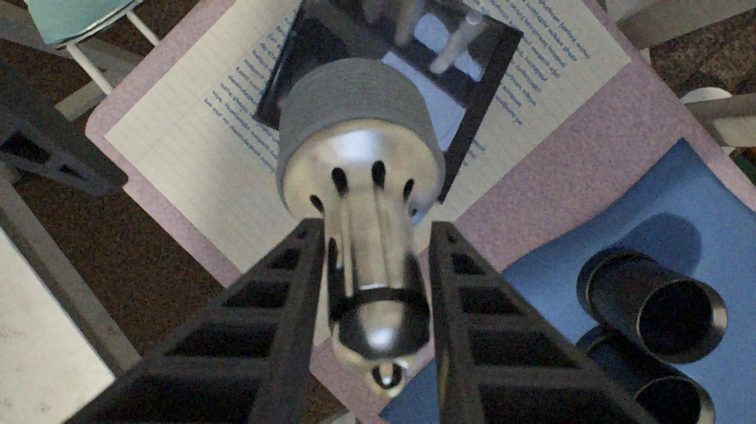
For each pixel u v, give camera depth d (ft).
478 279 0.259
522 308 0.237
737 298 1.107
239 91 1.043
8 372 1.384
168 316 4.036
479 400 0.187
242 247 1.089
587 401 0.201
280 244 0.288
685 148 1.061
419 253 1.093
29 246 1.397
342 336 0.276
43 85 3.784
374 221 0.323
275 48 1.031
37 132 0.313
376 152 0.357
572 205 1.080
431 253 0.312
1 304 1.357
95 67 1.102
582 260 1.093
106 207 3.912
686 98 2.205
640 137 1.060
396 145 0.361
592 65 1.038
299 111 0.392
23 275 1.347
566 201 1.078
